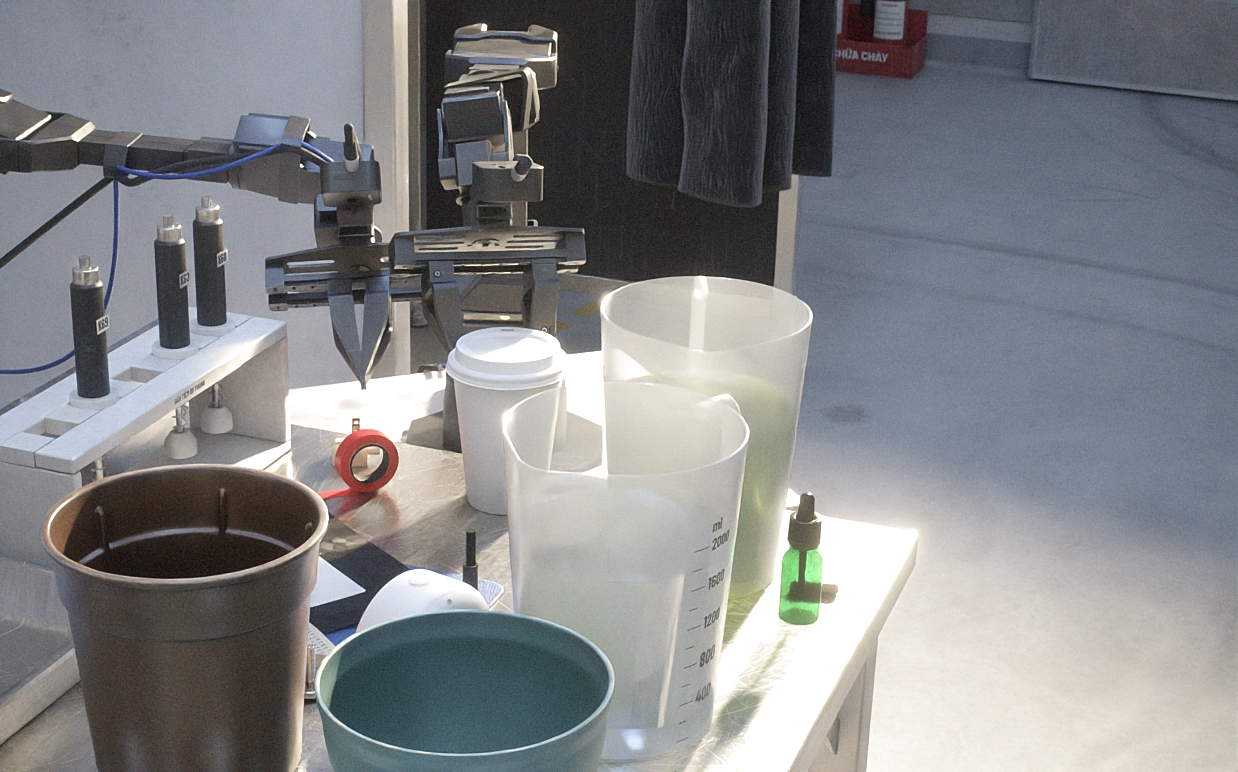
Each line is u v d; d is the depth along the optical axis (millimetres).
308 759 1224
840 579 1468
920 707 3042
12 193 2545
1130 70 6862
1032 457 3936
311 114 2359
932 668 3153
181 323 1532
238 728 1149
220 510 1236
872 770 2875
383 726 1169
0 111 1750
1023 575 3461
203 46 2378
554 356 1520
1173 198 5674
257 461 1615
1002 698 3072
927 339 4542
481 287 2057
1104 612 3341
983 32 7054
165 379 1495
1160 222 5450
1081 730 2990
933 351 4471
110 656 1126
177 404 1475
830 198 5571
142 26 2397
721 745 1253
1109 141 6251
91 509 1202
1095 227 5388
